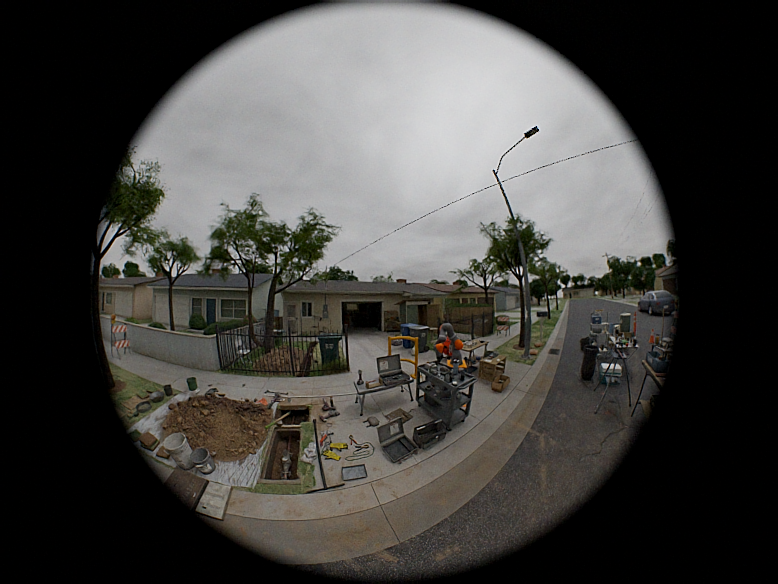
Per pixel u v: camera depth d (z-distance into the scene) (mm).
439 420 1430
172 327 2803
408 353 5175
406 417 1852
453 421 1480
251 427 1047
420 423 1689
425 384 2194
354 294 9229
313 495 490
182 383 1046
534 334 4942
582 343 2038
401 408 2113
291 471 806
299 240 4067
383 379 2406
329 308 8523
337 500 494
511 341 4728
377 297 9823
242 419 1064
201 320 4799
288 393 2257
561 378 1544
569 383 1277
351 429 1582
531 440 753
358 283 11404
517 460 601
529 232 3147
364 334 8870
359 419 1824
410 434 1479
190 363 1711
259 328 5064
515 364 2896
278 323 7792
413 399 2325
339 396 2454
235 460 501
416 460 1023
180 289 4509
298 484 567
